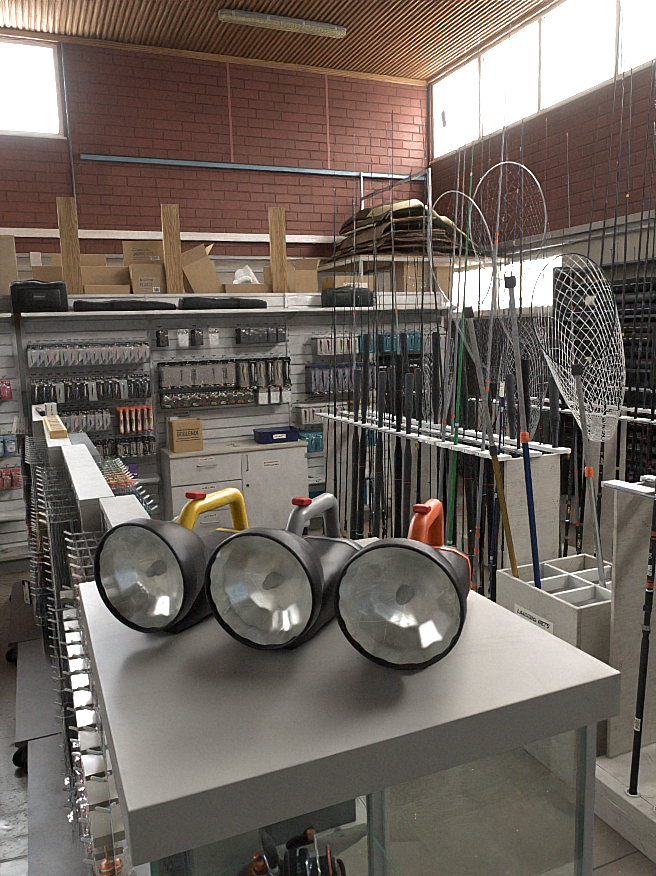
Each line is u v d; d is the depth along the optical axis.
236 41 7.311
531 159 7.024
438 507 0.670
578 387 2.763
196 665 0.596
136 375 5.791
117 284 6.111
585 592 2.850
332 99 8.182
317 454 6.714
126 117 7.337
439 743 0.497
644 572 2.624
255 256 8.061
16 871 2.403
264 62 7.801
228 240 7.867
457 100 8.200
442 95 8.471
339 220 8.405
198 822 0.432
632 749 2.721
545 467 3.193
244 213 7.949
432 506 0.657
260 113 7.877
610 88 6.030
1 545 5.715
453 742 0.502
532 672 0.564
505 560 3.176
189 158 7.638
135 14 6.602
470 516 3.964
